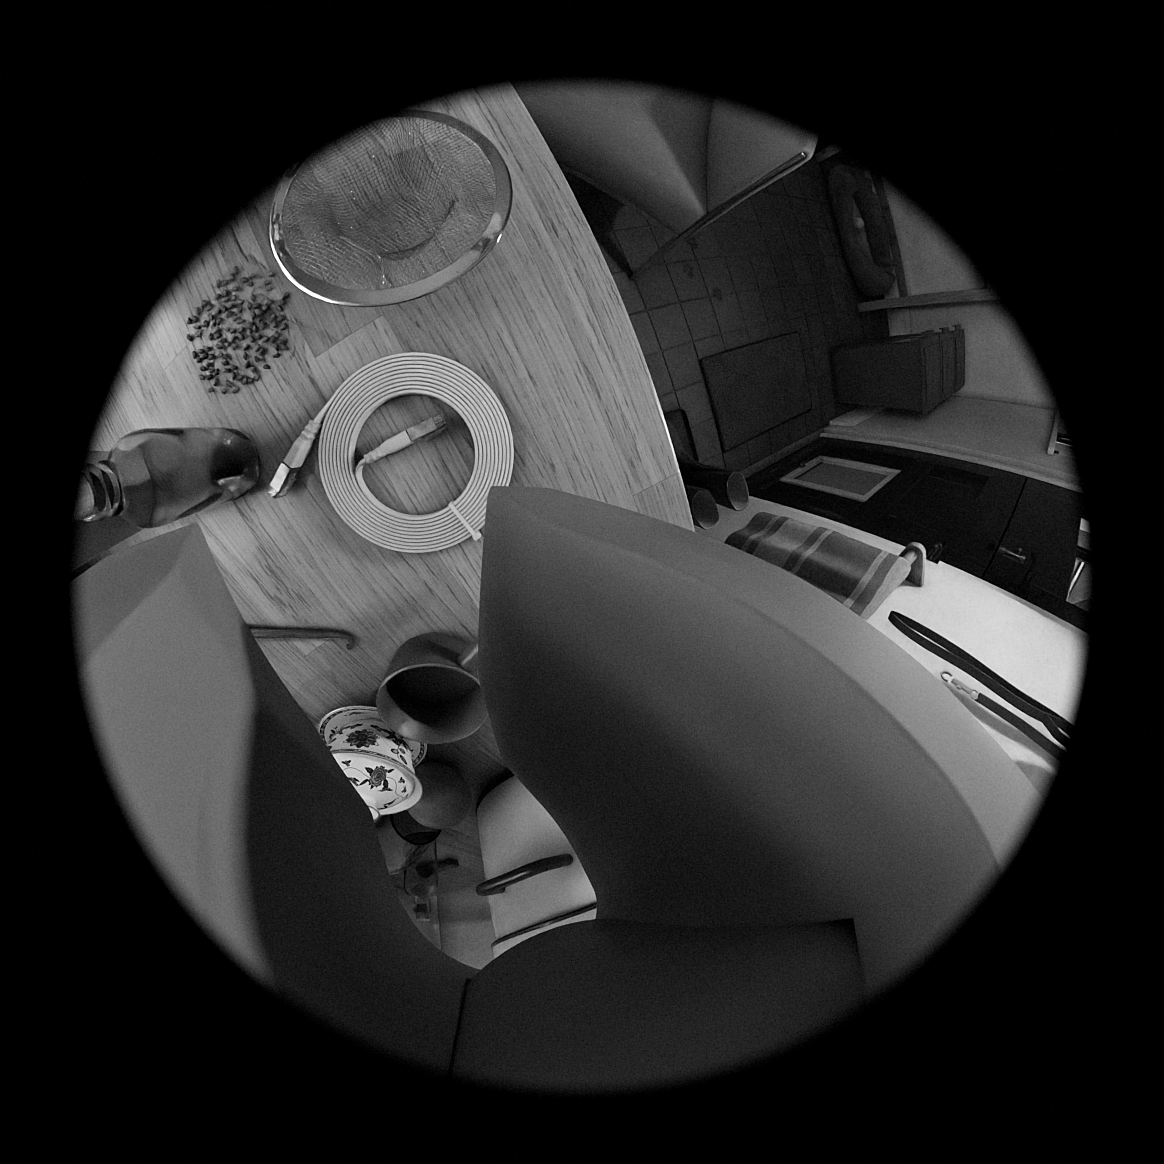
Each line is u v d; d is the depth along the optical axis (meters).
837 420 1.303
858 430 1.160
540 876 0.184
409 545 0.159
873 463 0.999
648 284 0.822
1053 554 0.318
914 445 0.901
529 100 0.221
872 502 0.803
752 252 0.828
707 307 0.910
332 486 0.131
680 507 0.212
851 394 1.177
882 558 0.485
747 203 0.709
